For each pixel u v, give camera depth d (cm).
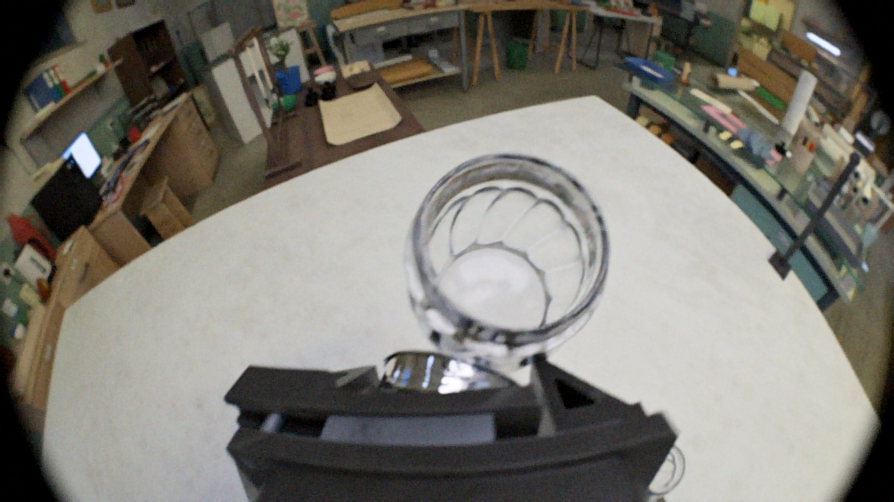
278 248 54.5
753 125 81.7
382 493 5.0
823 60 169.2
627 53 363.9
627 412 8.5
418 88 280.1
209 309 46.9
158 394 36.2
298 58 251.4
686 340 38.1
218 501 26.9
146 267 54.8
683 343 37.9
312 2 327.6
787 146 74.7
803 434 22.6
